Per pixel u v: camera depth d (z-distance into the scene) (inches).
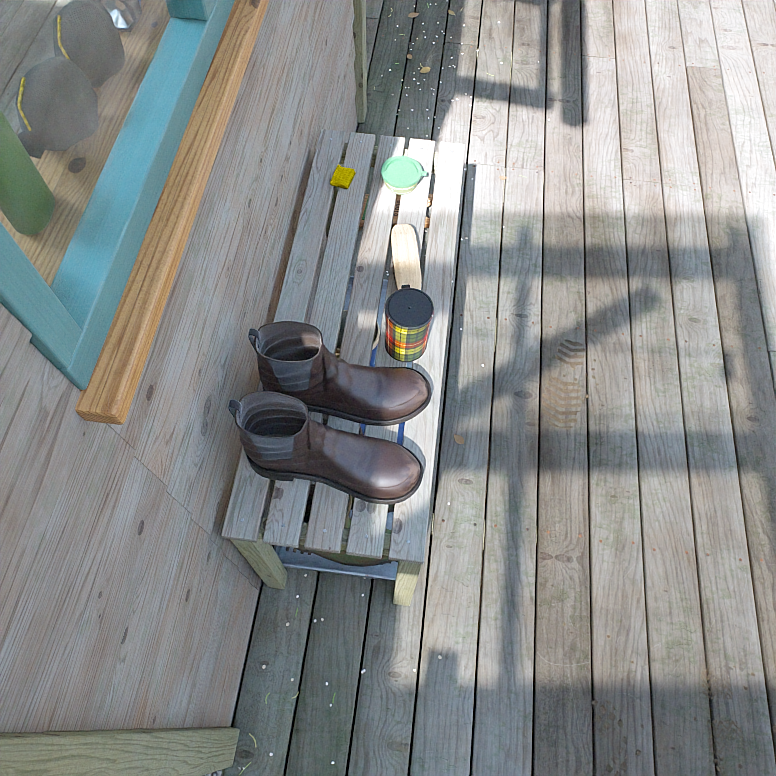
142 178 25.83
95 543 25.68
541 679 55.55
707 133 86.51
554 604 58.41
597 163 83.61
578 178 82.36
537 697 54.90
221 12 31.90
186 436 35.31
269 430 41.89
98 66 29.17
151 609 32.82
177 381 32.76
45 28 94.02
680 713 54.54
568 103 88.72
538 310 72.97
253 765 52.25
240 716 53.84
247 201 40.63
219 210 36.31
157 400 30.76
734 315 73.15
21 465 20.34
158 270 25.72
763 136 86.43
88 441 24.60
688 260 76.63
